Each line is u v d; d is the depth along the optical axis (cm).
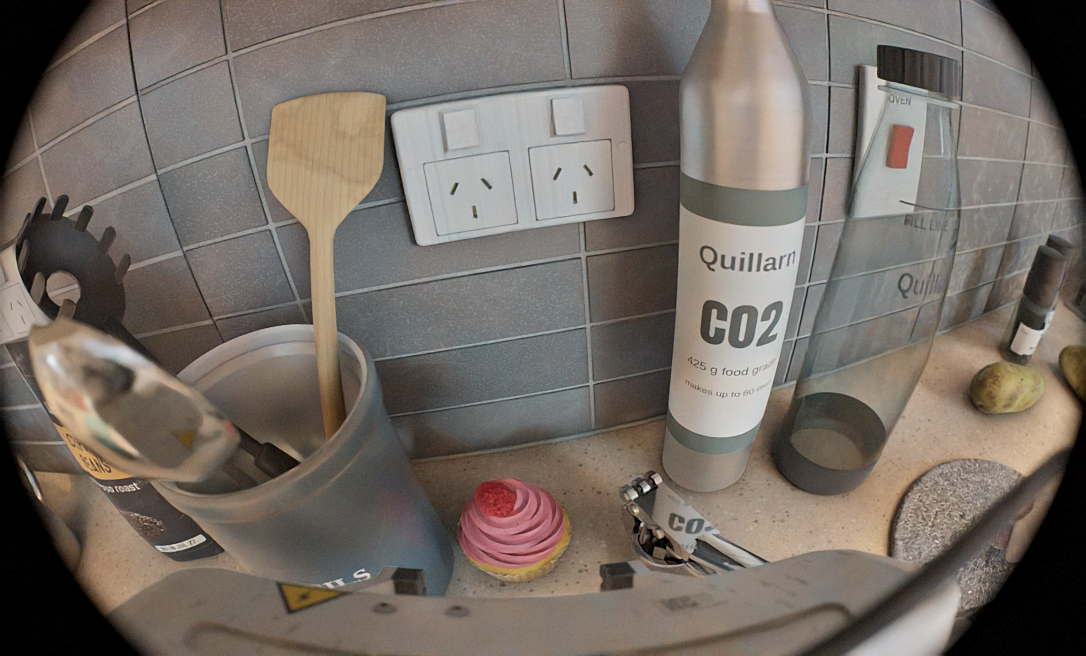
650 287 29.9
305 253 24.8
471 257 26.8
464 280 27.4
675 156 25.5
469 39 20.5
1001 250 35.8
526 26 20.6
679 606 9.5
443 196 23.7
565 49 21.7
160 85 17.9
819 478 26.3
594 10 20.6
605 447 34.6
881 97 24.0
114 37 15.2
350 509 17.0
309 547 16.0
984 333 38.3
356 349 21.0
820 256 31.1
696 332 23.3
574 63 22.0
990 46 22.9
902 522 22.8
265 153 21.4
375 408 18.4
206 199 21.8
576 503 30.4
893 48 14.8
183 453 8.8
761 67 15.6
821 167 27.3
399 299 27.3
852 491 27.0
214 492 20.1
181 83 18.1
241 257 24.0
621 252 28.2
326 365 20.7
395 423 32.3
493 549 23.3
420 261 26.4
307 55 19.3
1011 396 25.8
